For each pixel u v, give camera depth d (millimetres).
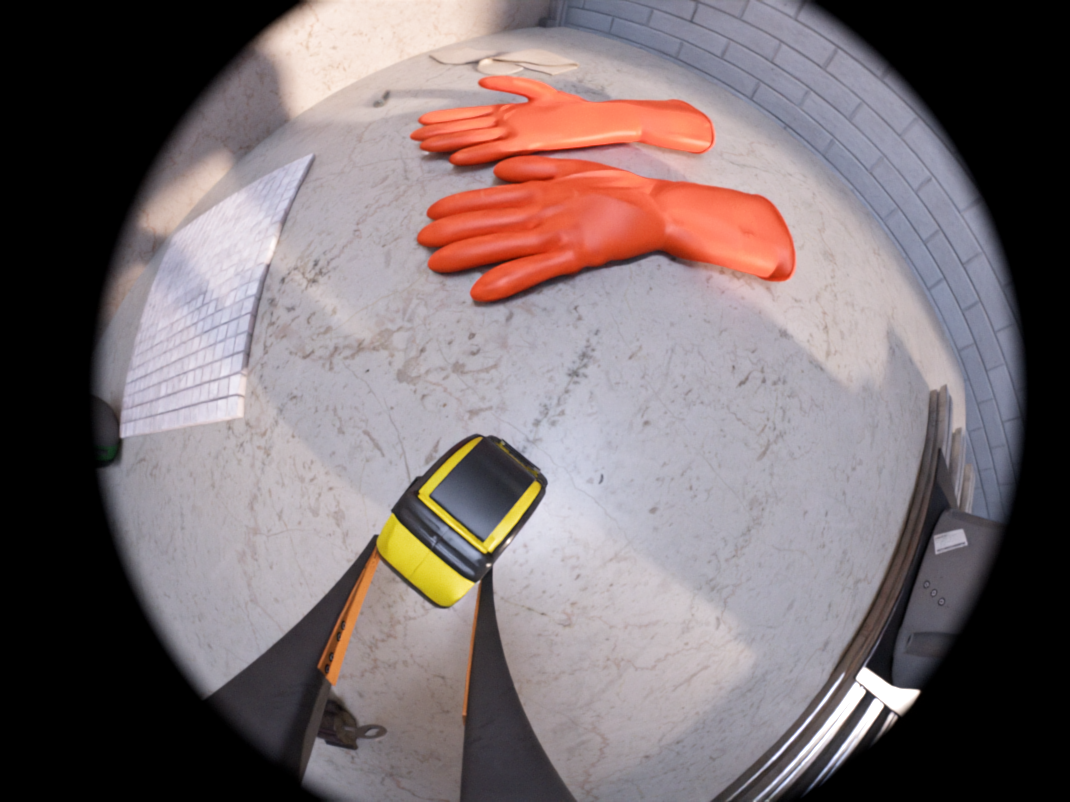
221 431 174
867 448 234
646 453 210
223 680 101
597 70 354
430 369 208
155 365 160
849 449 231
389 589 170
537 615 178
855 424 238
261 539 161
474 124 249
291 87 227
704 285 249
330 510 177
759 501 210
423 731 138
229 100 154
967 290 316
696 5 327
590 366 220
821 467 222
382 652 156
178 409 163
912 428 254
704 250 228
